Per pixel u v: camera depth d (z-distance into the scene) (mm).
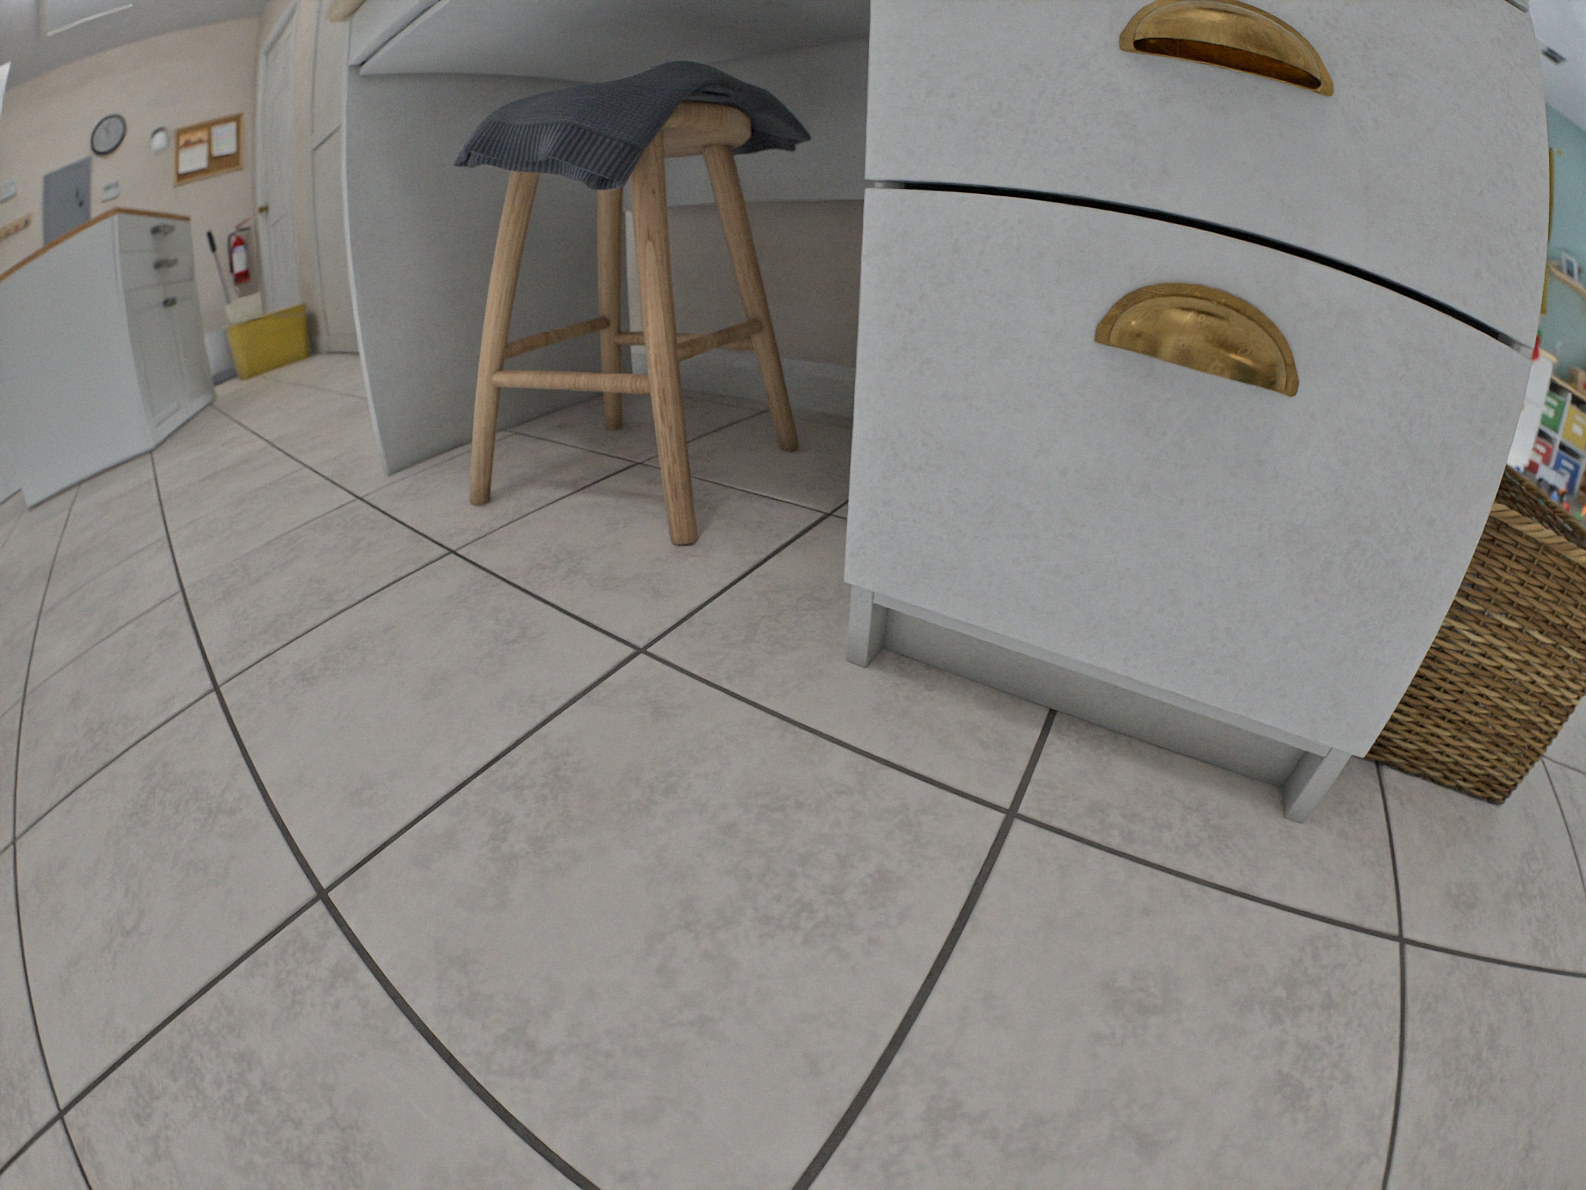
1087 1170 167
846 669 470
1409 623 223
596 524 668
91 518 731
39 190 860
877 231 298
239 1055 159
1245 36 139
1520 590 230
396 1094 178
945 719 425
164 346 1174
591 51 653
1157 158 208
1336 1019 197
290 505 727
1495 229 120
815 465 831
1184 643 307
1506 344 149
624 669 460
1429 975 194
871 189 287
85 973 138
